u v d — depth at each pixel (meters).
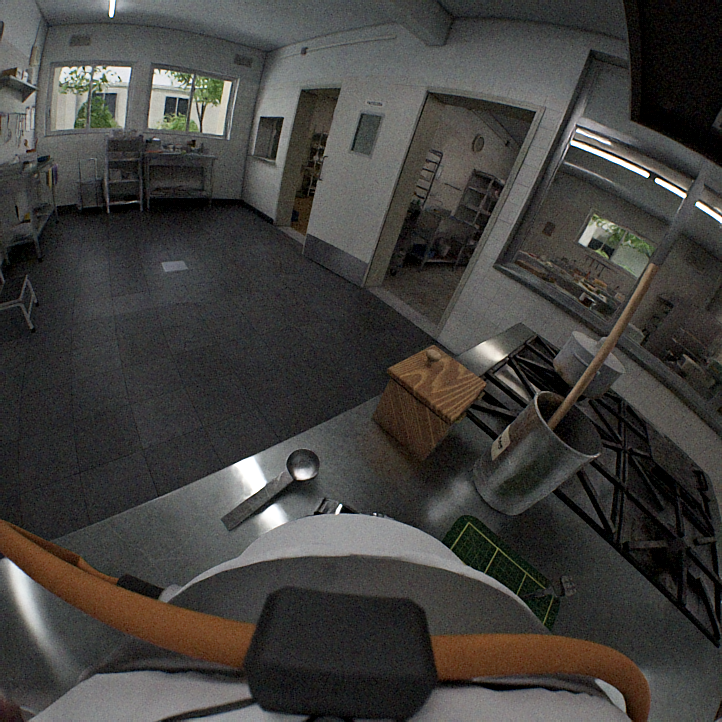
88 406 1.080
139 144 3.036
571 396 0.318
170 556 0.201
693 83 0.343
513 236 1.977
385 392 0.383
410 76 1.964
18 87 0.921
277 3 1.680
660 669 0.154
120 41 1.813
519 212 1.794
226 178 4.352
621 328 0.276
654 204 3.355
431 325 2.852
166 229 3.004
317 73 2.675
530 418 0.300
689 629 0.194
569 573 0.282
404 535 0.069
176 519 0.229
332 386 1.743
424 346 2.468
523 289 1.940
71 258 1.960
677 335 3.406
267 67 3.301
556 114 1.367
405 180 2.461
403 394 0.362
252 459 0.309
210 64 2.864
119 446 1.013
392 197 2.500
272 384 1.606
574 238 5.236
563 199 5.134
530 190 1.688
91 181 2.641
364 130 2.504
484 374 0.605
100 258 2.098
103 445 0.982
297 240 3.829
